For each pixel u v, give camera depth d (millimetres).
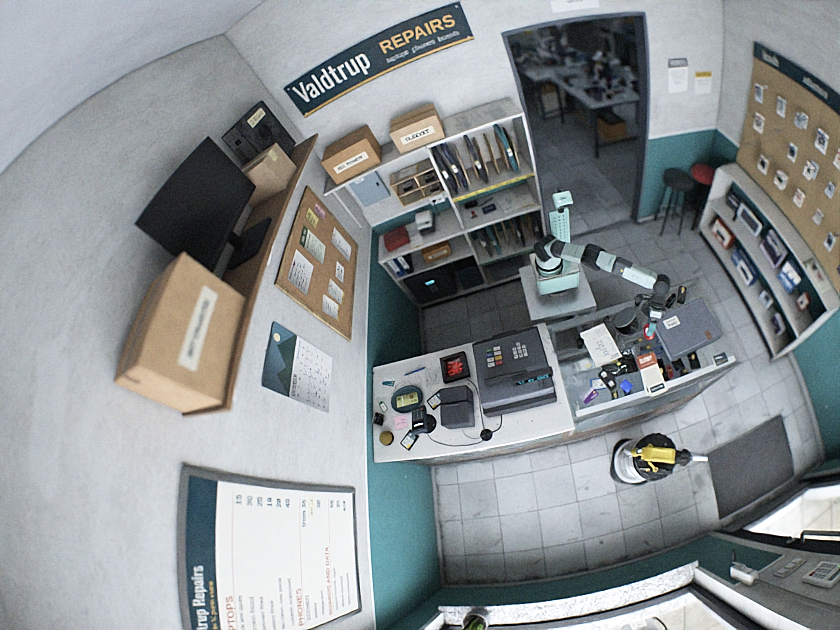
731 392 1570
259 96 1373
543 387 1265
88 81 343
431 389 1680
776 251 1292
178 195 709
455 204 2163
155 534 468
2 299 232
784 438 1138
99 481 391
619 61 2353
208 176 830
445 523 2070
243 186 993
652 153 1933
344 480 1313
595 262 1152
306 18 1122
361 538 1250
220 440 802
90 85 371
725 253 1948
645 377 1220
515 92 1629
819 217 778
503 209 2210
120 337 572
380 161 1773
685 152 1863
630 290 2363
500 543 1837
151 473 542
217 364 656
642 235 2544
